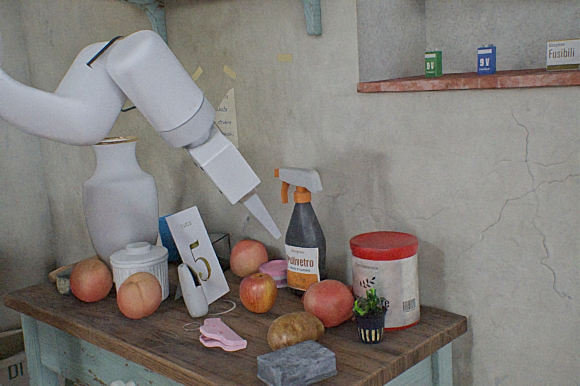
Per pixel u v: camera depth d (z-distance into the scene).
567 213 0.989
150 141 1.688
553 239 1.010
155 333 1.130
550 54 1.052
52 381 1.429
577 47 1.019
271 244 1.445
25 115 0.774
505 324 1.090
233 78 1.433
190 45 1.512
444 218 1.131
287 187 1.258
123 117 1.751
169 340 1.096
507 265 1.068
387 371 0.958
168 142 0.841
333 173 1.284
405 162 1.166
